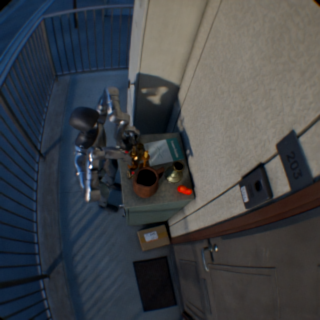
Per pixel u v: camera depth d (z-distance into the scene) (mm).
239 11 470
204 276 1069
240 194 656
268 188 489
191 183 1118
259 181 513
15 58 1120
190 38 844
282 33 340
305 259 364
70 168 2007
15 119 1299
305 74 316
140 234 1734
